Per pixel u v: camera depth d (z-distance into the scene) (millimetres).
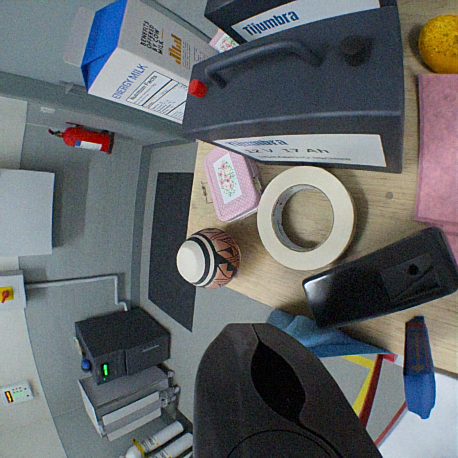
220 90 168
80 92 1050
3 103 885
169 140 1817
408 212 202
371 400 506
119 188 2067
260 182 317
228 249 301
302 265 259
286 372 96
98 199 1925
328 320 179
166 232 2038
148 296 2293
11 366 1388
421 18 164
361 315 159
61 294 1761
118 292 2231
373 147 146
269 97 139
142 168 2207
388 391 853
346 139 145
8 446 1134
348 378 999
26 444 1243
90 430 1688
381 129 113
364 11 92
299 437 58
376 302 151
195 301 1791
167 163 2046
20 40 526
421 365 120
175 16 409
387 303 145
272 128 155
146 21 170
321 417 65
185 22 432
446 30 129
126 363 1676
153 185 2206
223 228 375
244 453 52
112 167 1969
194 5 378
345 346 223
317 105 118
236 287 357
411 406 109
